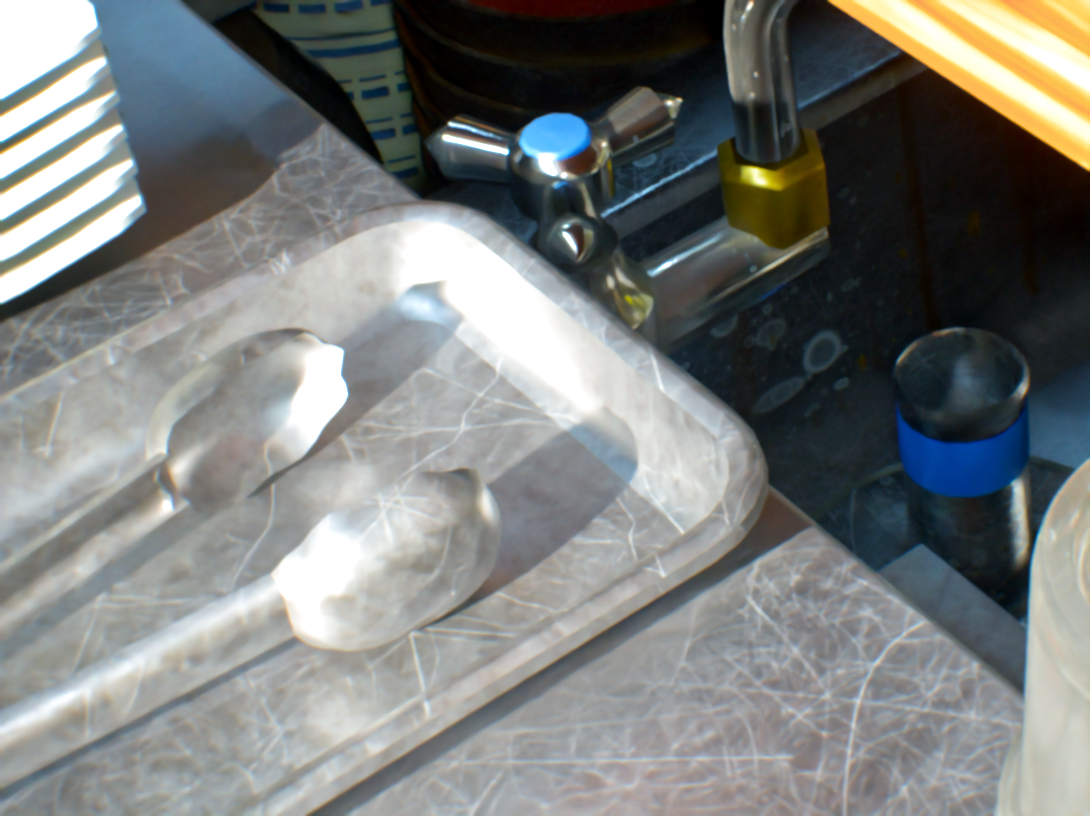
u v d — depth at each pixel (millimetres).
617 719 602
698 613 621
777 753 592
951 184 1058
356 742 575
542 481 652
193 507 647
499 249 680
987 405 979
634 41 1173
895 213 1048
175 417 632
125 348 667
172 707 615
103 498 626
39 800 600
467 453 661
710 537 606
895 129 1029
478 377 679
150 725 612
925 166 1046
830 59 1022
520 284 675
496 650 590
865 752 590
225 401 657
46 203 703
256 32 1162
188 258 722
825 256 843
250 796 595
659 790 588
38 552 625
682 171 986
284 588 601
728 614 620
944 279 1077
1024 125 469
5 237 686
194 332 674
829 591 622
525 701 608
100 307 712
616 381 654
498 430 665
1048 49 456
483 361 682
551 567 633
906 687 601
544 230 759
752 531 636
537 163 772
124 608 637
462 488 609
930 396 976
